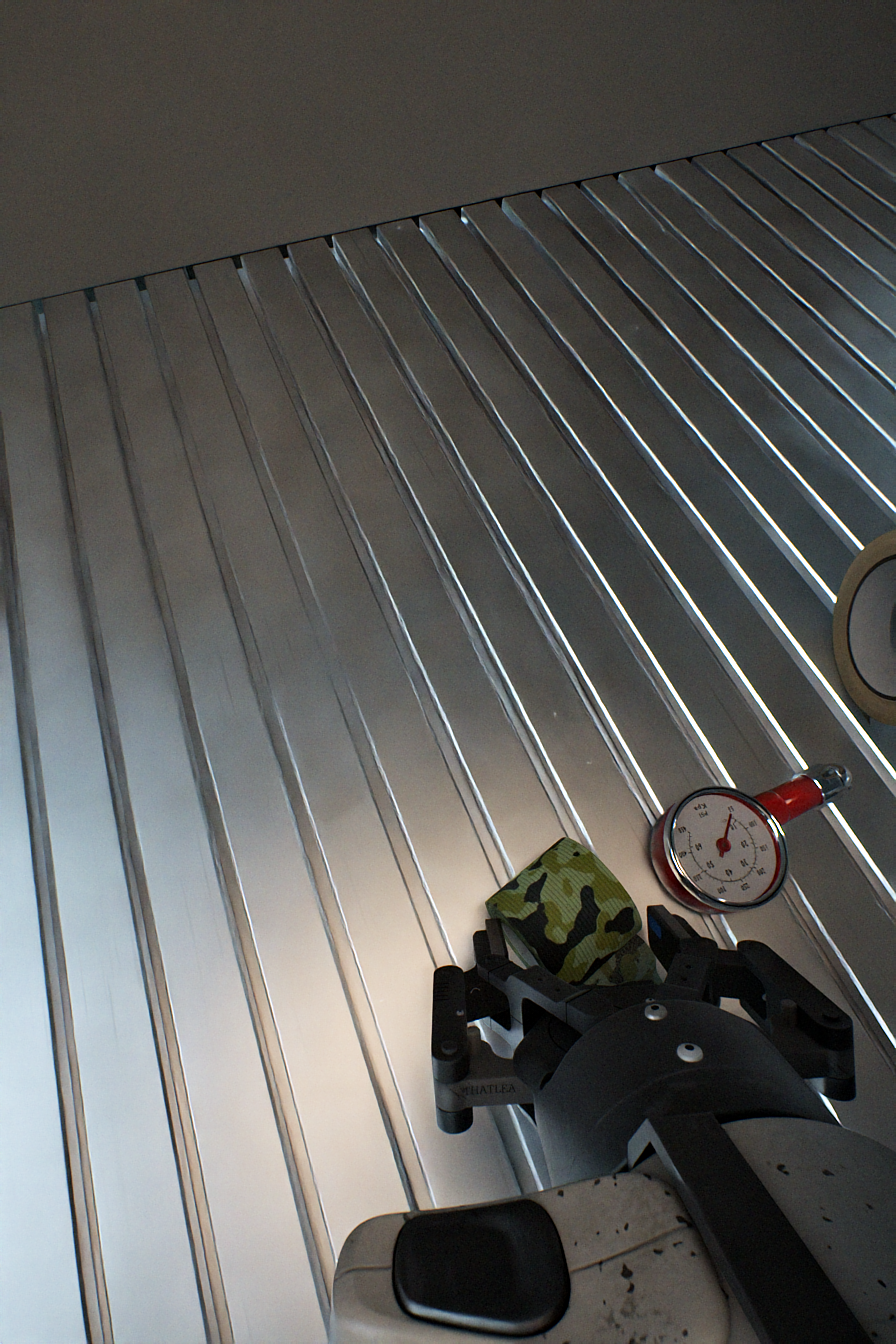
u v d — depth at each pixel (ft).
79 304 1.872
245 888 1.107
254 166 1.811
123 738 1.236
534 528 1.482
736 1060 0.505
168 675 1.301
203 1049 0.993
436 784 1.196
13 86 1.495
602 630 1.354
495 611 1.375
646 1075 0.505
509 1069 0.668
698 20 1.927
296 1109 0.959
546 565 1.433
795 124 2.333
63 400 1.680
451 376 1.727
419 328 1.822
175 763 1.213
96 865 1.123
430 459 1.583
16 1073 0.976
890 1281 0.306
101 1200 0.904
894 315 1.862
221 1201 0.904
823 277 1.969
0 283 1.813
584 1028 0.675
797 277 1.947
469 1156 0.930
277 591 1.398
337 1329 0.354
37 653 1.323
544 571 1.425
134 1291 0.858
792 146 2.324
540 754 1.247
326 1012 1.018
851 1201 0.352
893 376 1.736
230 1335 0.866
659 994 0.698
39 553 1.444
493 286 1.917
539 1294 0.345
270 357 1.762
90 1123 0.947
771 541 1.468
